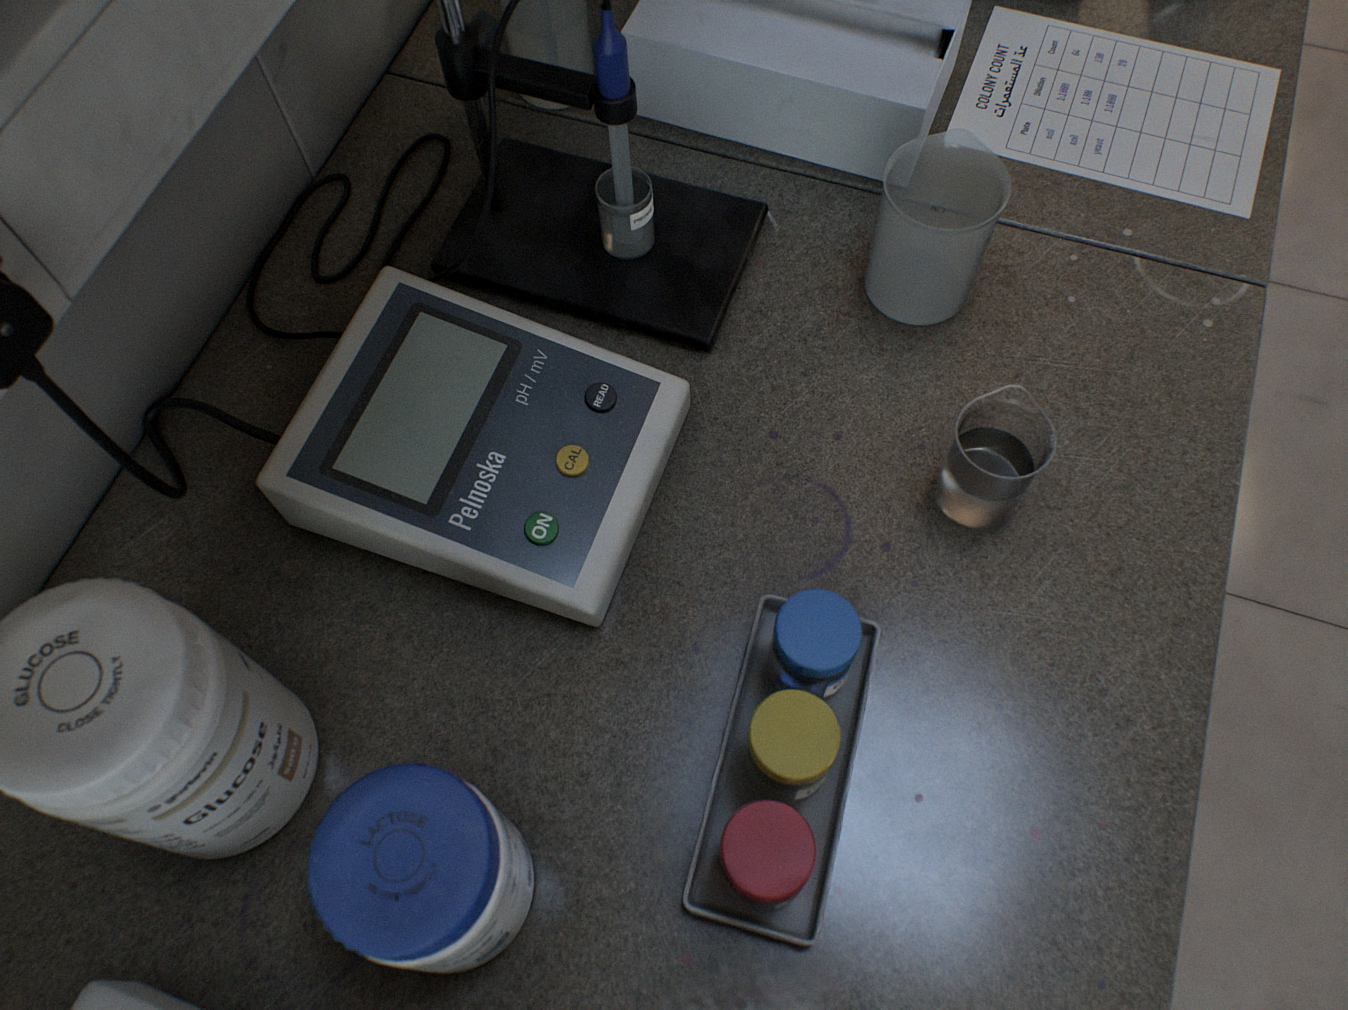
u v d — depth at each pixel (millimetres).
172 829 466
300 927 523
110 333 607
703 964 509
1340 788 1404
